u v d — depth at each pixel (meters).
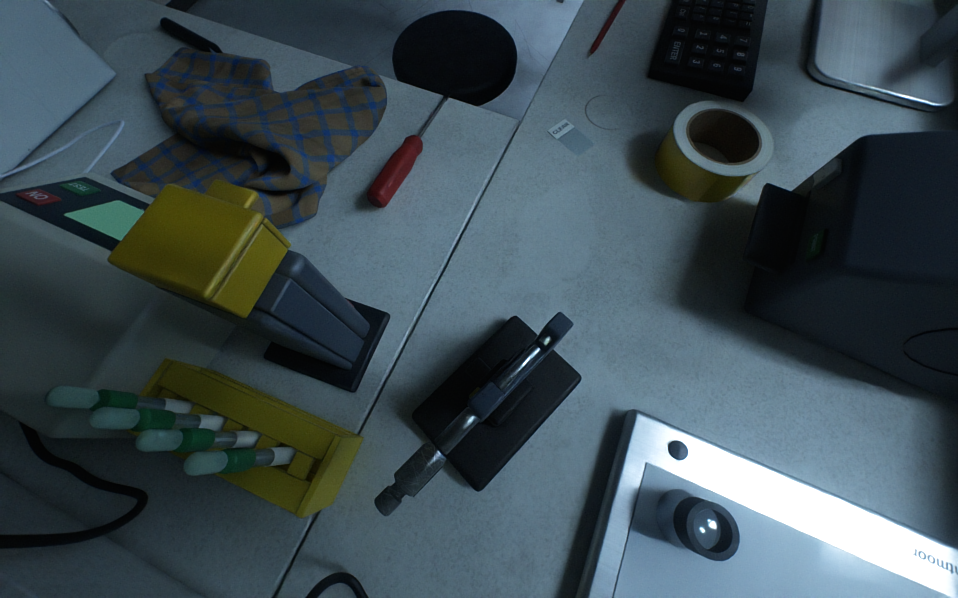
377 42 1.857
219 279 0.180
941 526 0.312
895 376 0.349
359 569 0.302
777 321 0.360
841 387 0.354
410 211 0.428
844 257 0.280
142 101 0.493
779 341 0.371
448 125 0.476
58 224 0.315
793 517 0.297
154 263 0.180
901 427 0.341
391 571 0.302
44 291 0.285
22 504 0.303
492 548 0.307
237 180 0.422
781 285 0.334
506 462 0.313
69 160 0.457
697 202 0.431
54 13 0.424
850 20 0.529
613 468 0.315
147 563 0.302
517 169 0.450
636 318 0.380
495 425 0.300
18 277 0.289
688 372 0.360
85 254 0.297
